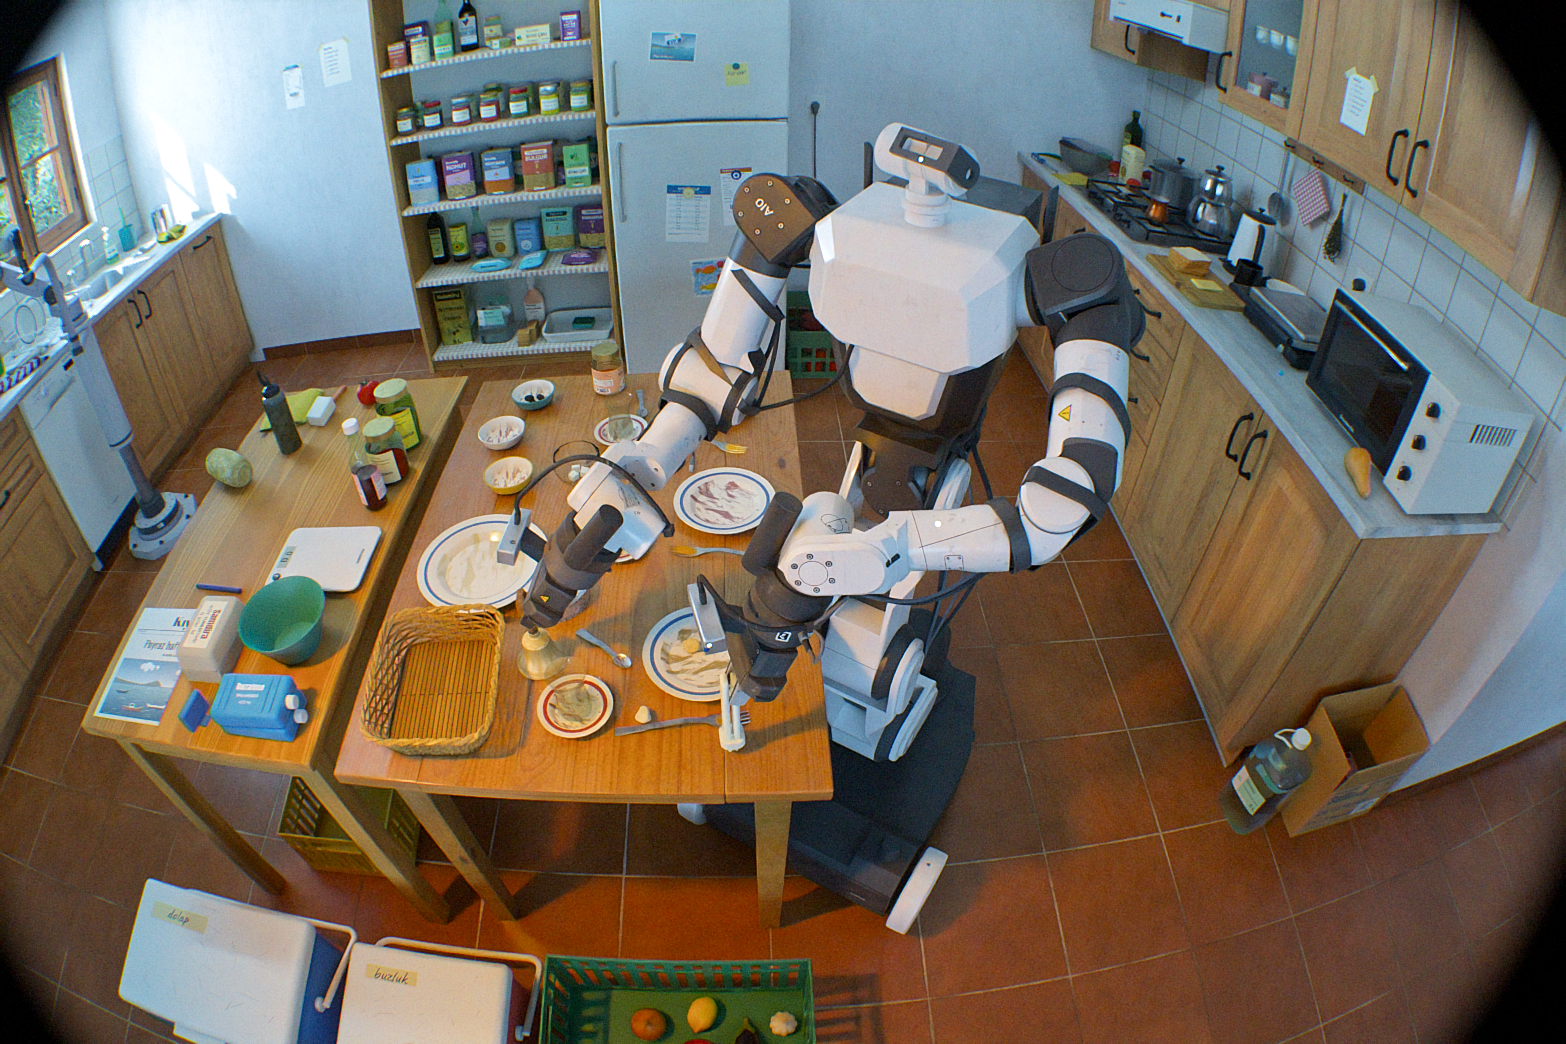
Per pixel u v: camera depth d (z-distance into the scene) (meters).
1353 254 1.729
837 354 1.059
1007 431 2.984
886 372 1.000
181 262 2.731
